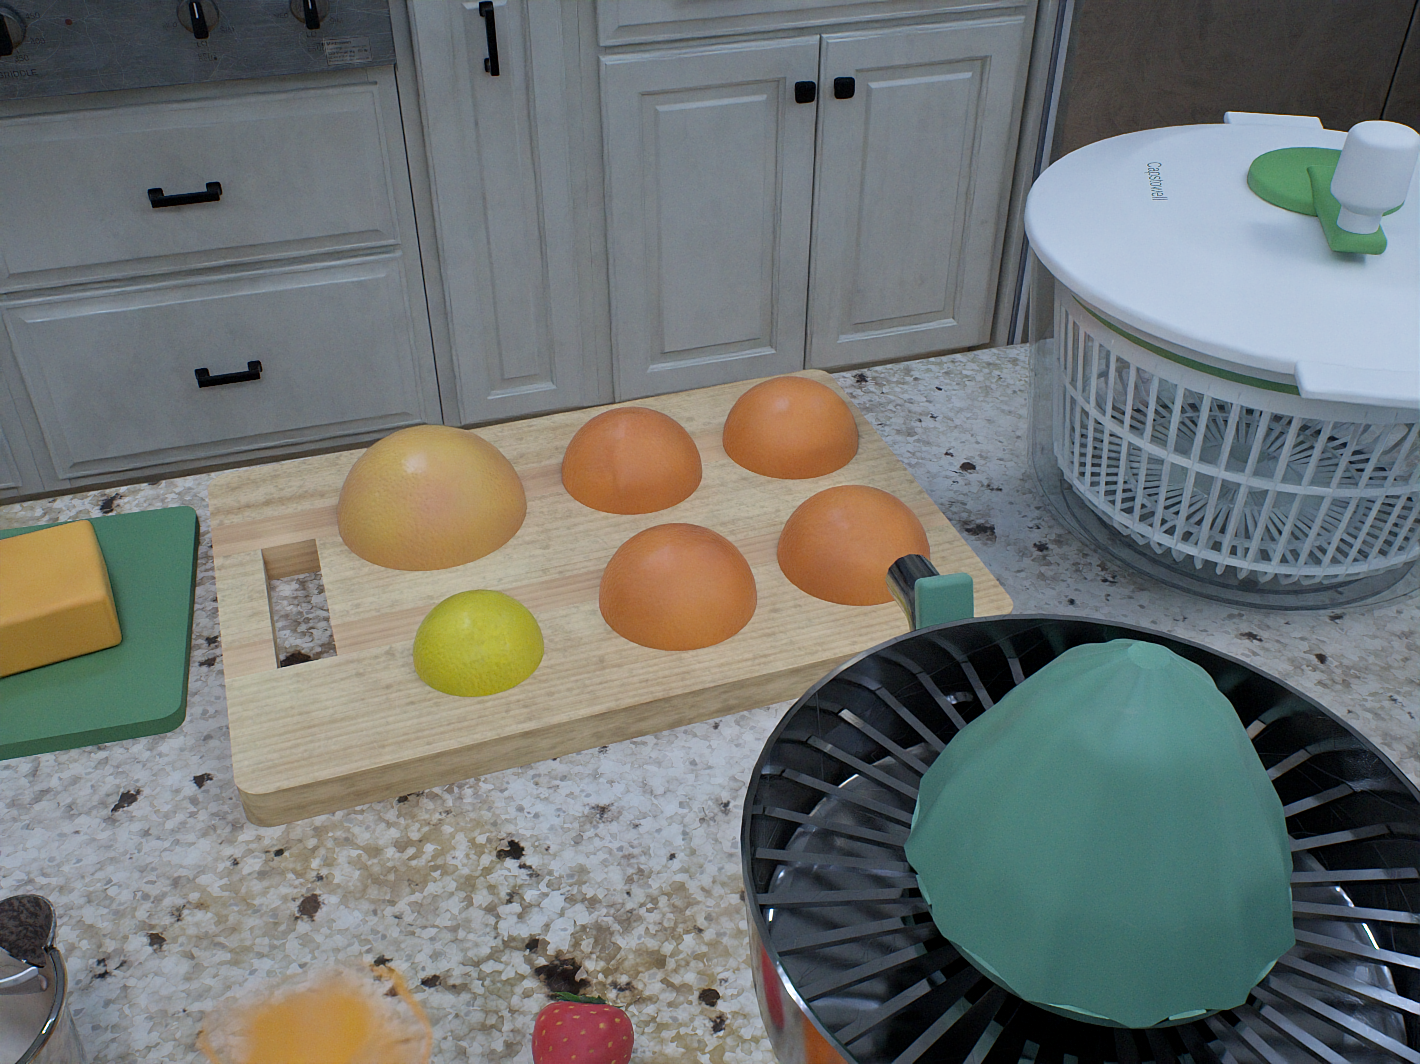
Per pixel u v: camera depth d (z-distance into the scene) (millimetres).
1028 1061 277
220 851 549
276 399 2124
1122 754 264
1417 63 2308
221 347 2049
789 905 308
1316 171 621
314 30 1793
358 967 506
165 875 540
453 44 1904
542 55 1937
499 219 2062
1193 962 271
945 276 2360
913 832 305
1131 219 622
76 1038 450
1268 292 570
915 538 646
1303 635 653
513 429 758
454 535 655
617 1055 454
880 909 338
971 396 824
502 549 672
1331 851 345
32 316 1945
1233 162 661
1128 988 270
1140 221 618
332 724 577
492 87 1944
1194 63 2180
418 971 505
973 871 281
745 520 691
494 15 1888
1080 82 2139
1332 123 2328
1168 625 659
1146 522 697
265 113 1877
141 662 624
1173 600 673
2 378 2001
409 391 2190
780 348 2345
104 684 612
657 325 2258
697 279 2221
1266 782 286
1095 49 2114
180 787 576
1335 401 534
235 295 2009
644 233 2148
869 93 2124
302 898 531
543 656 611
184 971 505
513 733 573
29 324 1946
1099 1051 307
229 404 2106
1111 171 666
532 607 638
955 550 672
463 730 575
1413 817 317
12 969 459
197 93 1853
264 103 1871
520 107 1981
